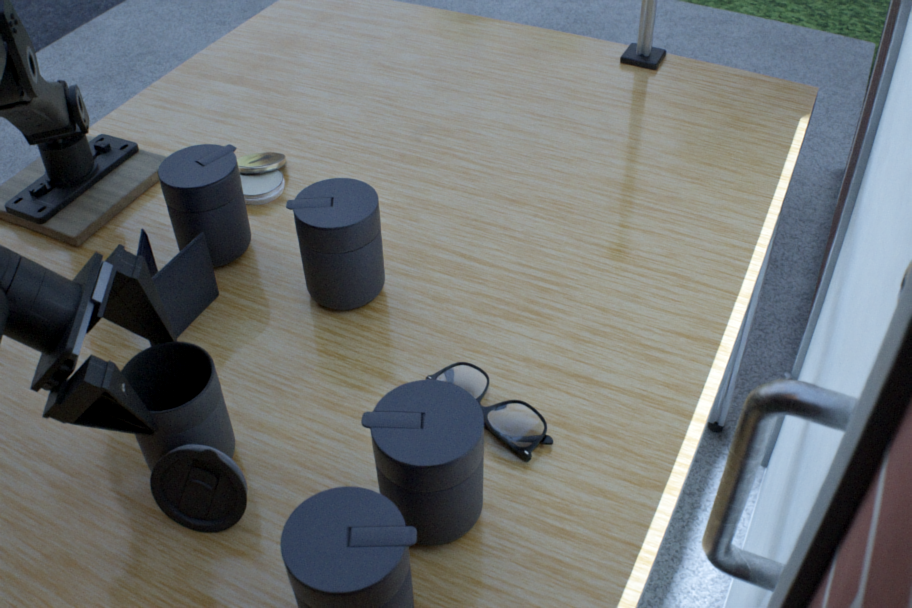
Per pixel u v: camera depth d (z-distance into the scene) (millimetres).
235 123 1273
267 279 1010
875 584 279
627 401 867
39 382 661
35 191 1092
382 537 614
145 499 782
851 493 373
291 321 957
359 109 1296
